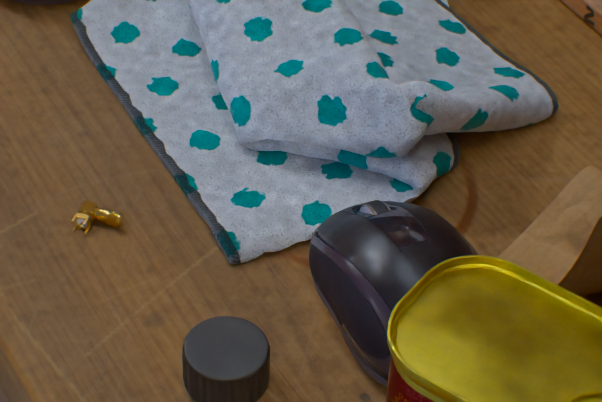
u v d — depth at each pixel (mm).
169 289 577
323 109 611
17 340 555
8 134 639
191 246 595
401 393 456
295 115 615
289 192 613
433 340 455
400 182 617
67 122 646
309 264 580
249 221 598
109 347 555
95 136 640
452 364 448
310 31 639
